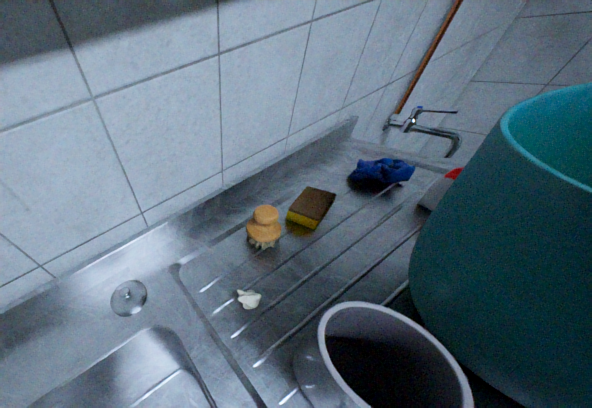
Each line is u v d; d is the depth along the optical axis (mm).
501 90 846
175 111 313
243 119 388
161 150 339
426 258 228
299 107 447
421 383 190
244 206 493
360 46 435
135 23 232
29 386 314
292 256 382
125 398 469
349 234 393
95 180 312
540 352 152
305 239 404
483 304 175
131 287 390
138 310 361
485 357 191
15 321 368
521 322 156
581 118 203
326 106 492
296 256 383
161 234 432
